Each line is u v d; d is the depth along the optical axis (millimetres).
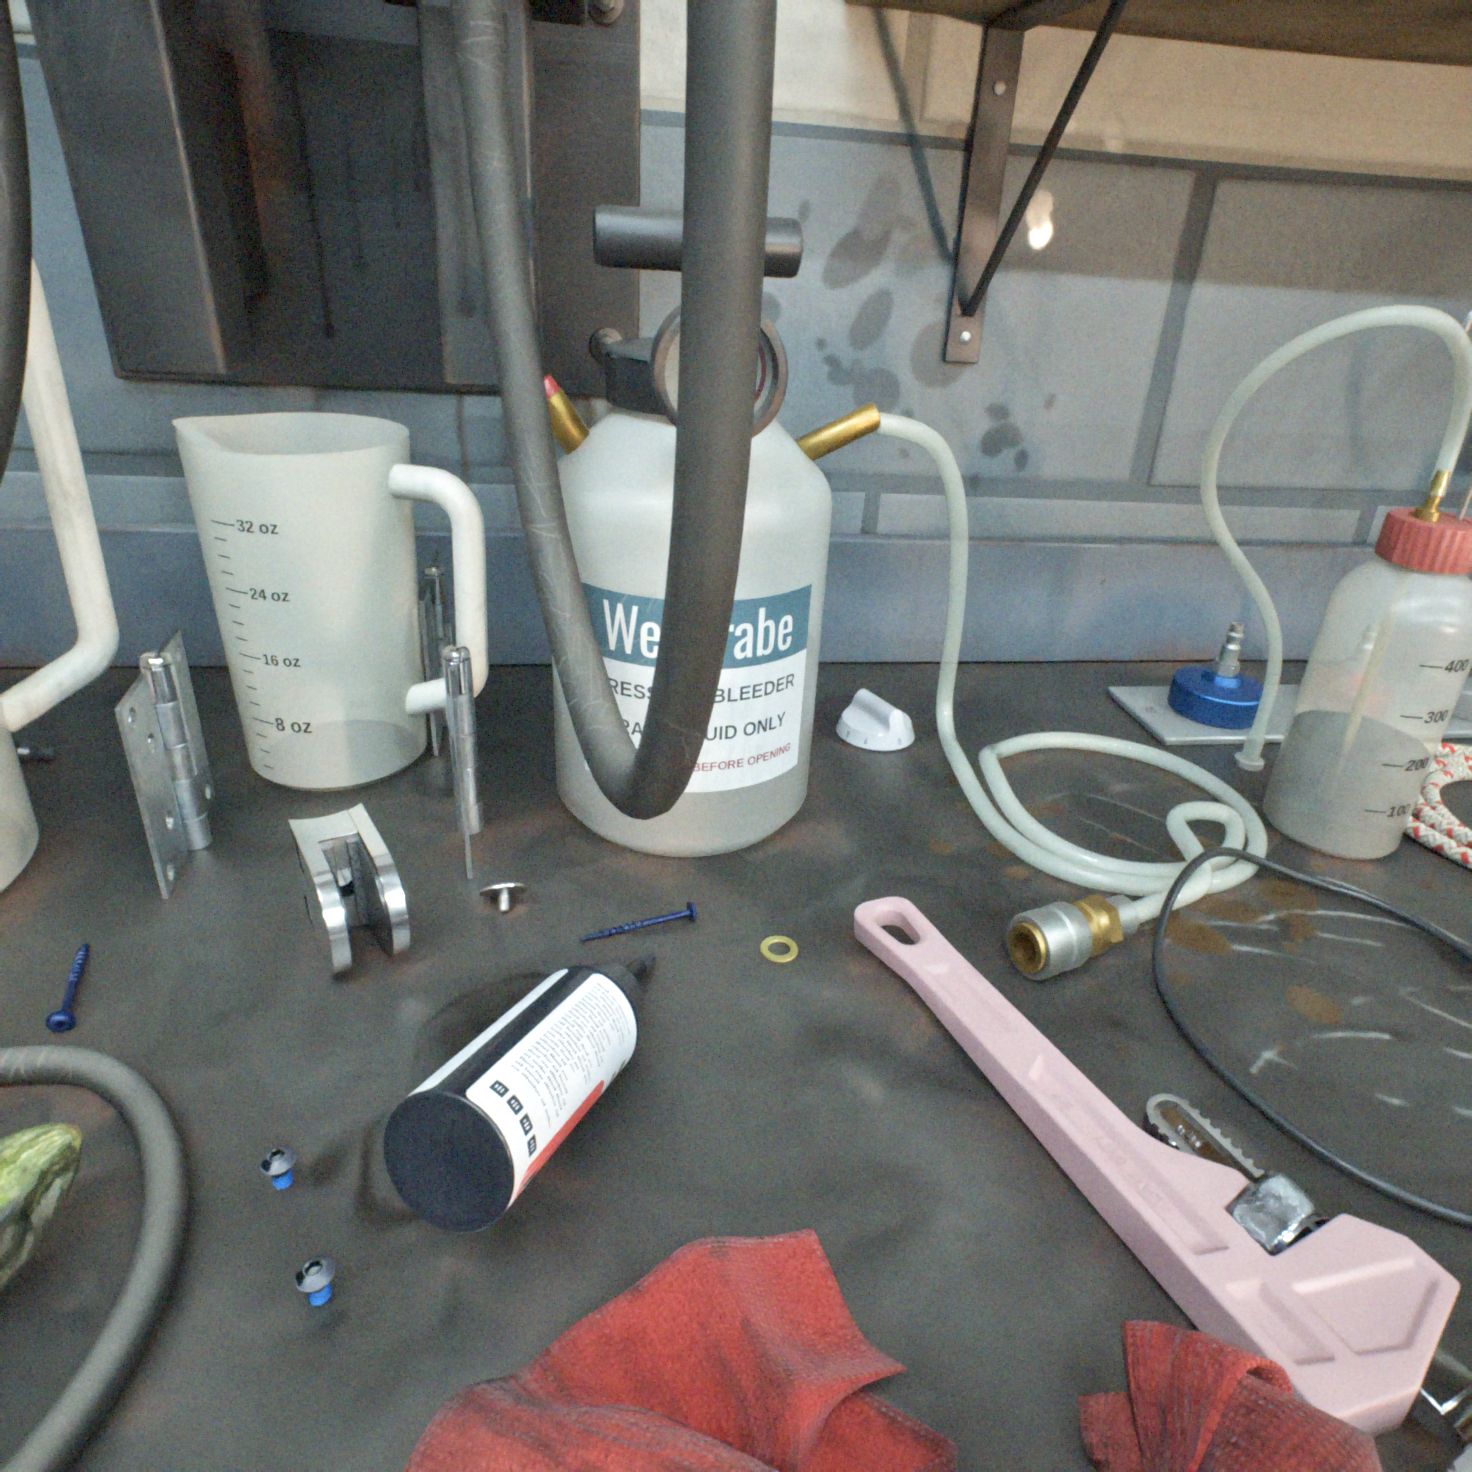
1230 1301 273
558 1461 218
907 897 469
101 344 573
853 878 480
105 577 443
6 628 610
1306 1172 339
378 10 522
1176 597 734
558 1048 301
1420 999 424
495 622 659
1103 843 522
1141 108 607
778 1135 340
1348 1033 402
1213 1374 215
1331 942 457
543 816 511
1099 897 436
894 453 678
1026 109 597
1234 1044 393
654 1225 306
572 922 436
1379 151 642
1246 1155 344
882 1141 341
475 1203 268
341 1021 374
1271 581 742
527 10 430
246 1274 284
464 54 365
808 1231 306
